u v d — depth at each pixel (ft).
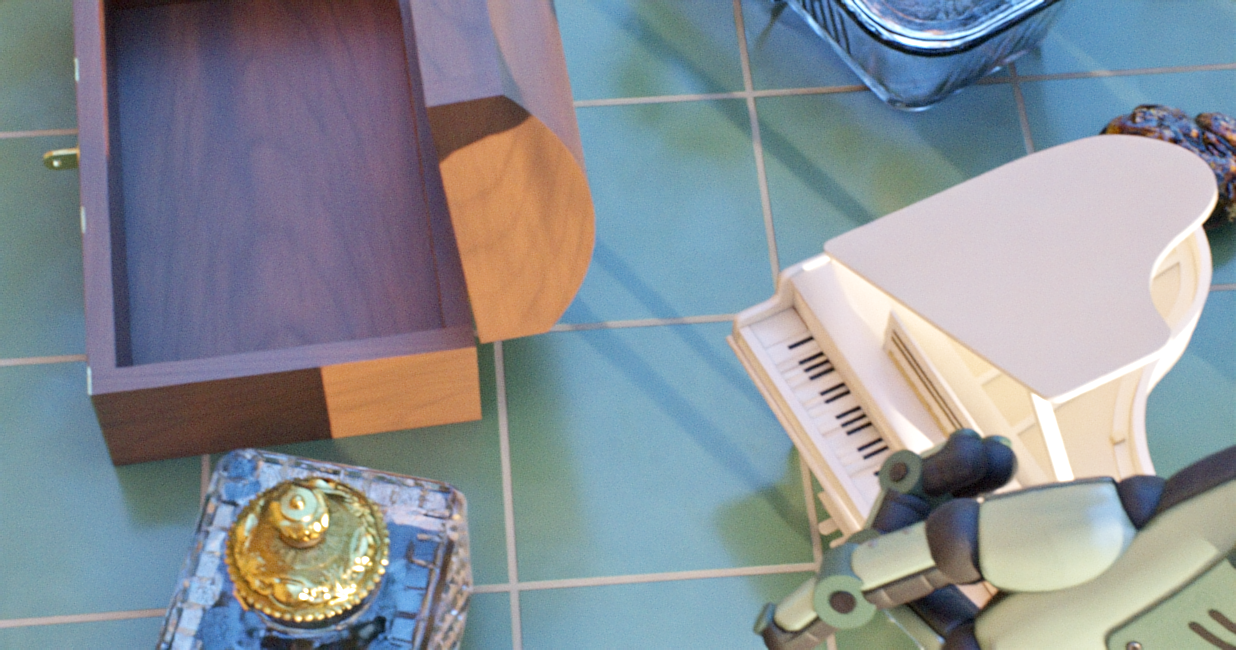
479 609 2.357
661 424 2.482
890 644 2.341
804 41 2.784
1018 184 2.301
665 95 2.734
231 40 2.745
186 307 2.533
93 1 2.611
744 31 2.791
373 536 2.107
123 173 2.634
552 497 2.430
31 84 2.730
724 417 2.488
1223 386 2.518
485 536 2.403
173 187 2.624
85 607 2.353
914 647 2.340
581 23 2.795
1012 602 1.617
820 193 2.657
